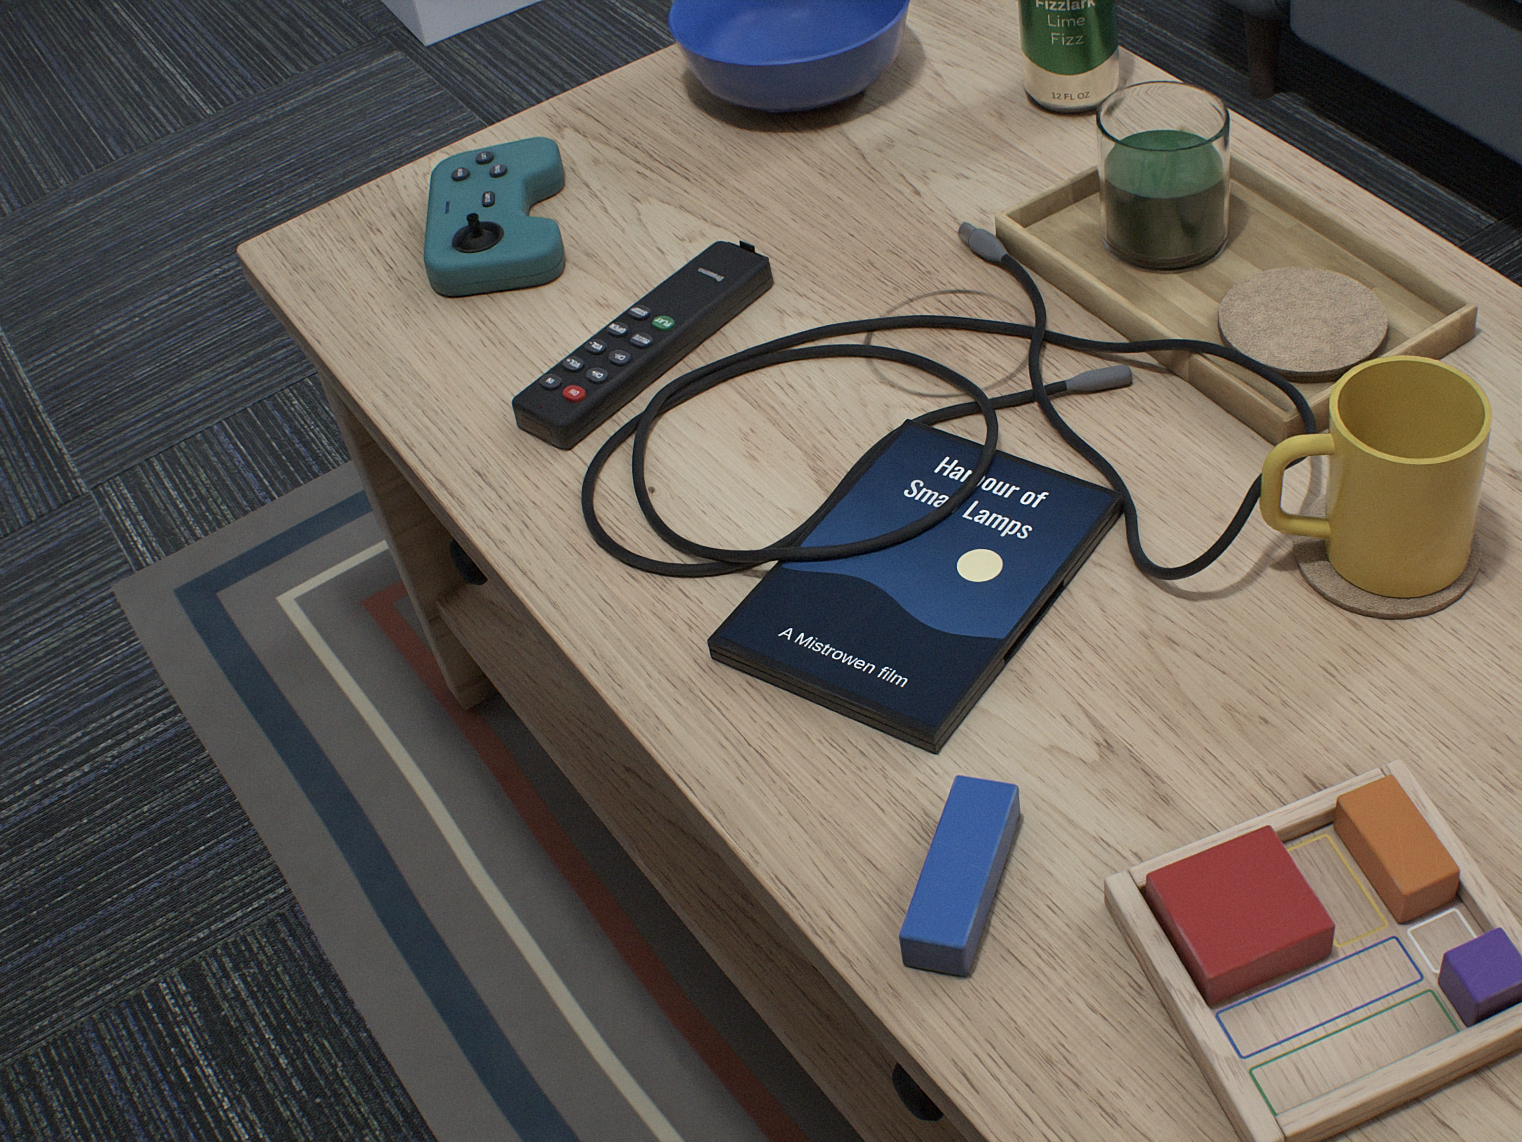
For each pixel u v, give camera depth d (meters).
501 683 1.501
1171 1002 0.845
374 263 1.332
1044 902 0.909
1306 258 1.211
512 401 1.177
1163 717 0.977
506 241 1.283
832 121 1.387
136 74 2.553
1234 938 0.844
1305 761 0.947
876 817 0.955
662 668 1.039
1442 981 0.833
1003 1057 0.853
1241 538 1.057
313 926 1.520
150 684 1.730
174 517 1.887
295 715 1.680
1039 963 0.885
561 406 1.166
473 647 1.531
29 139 2.474
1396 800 0.884
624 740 1.036
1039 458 1.119
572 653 1.054
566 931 1.492
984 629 1.012
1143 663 1.003
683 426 1.173
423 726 1.655
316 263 1.342
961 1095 0.842
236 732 1.674
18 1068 1.446
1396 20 1.854
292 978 1.487
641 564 1.088
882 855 0.939
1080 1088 0.837
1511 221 1.978
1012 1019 0.866
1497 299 1.174
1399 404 1.012
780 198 1.327
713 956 1.319
